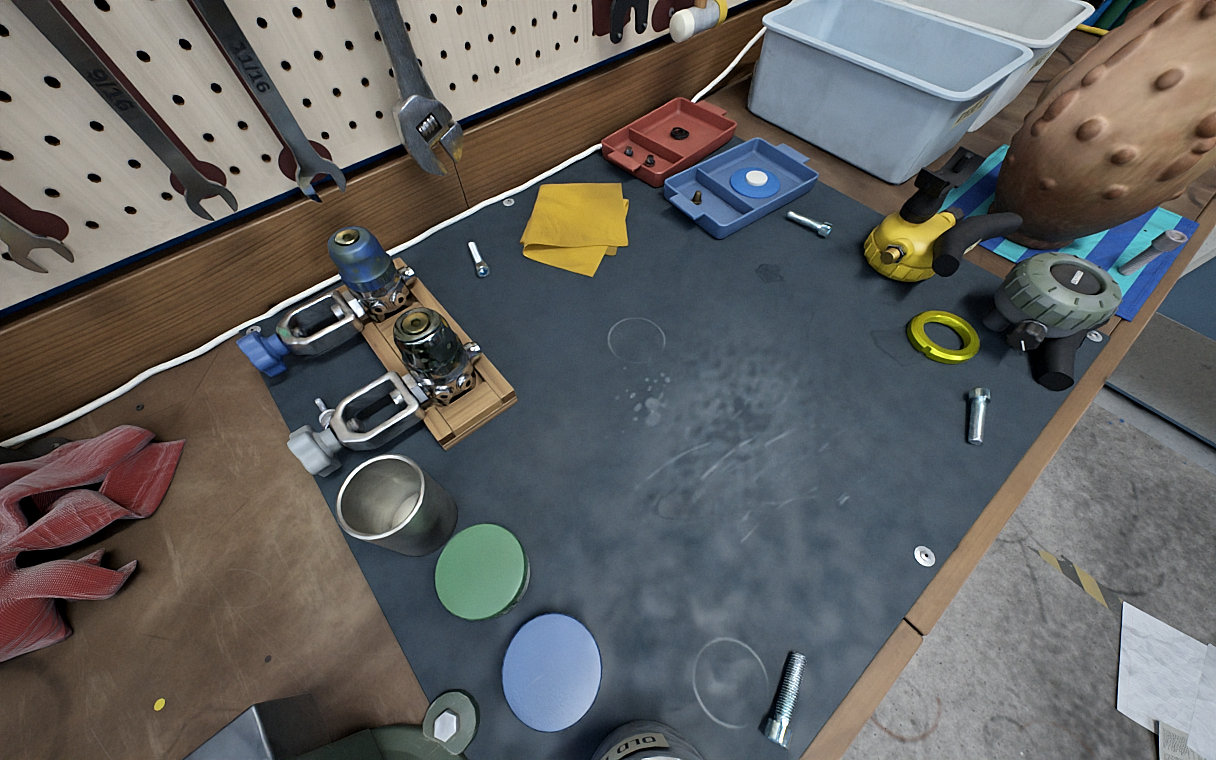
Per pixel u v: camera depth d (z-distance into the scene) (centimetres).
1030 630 105.0
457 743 24.5
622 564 30.0
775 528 31.0
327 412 34.9
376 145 38.8
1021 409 35.6
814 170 49.2
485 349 39.7
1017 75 50.6
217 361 40.0
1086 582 110.2
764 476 33.0
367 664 27.5
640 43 49.7
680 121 58.4
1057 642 103.6
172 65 27.9
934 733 95.3
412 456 34.4
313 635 28.4
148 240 32.9
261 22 30.9
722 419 35.6
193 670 27.5
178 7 26.5
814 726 25.2
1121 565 112.1
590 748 24.9
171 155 28.2
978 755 93.2
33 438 36.2
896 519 31.2
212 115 30.6
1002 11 57.4
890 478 32.8
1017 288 35.6
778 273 44.0
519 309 42.2
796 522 31.2
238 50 27.1
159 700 26.7
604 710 25.8
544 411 36.3
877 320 40.7
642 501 32.2
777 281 43.5
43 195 28.0
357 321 37.3
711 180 49.5
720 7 47.8
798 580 29.3
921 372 37.6
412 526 25.4
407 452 34.6
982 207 49.0
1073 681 99.6
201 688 27.0
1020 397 36.2
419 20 34.7
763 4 58.8
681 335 40.2
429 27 35.5
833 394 36.6
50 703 26.7
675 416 35.8
